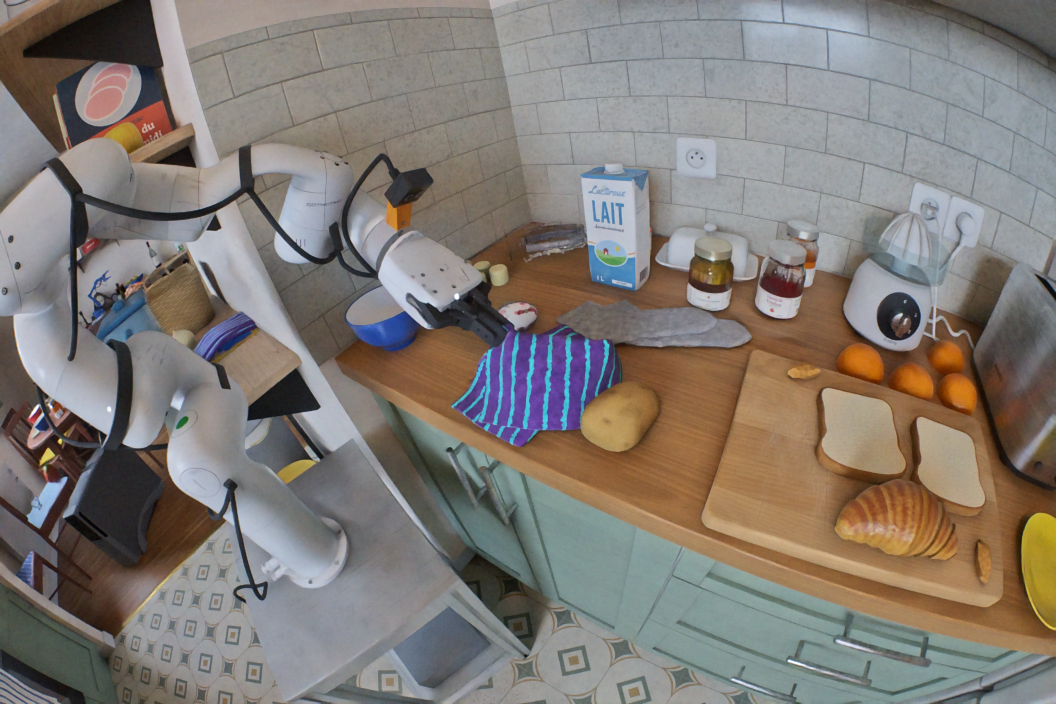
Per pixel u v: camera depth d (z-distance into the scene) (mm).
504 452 424
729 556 289
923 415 285
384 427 774
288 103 418
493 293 689
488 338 452
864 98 351
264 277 521
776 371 395
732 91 497
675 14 454
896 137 350
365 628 425
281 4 331
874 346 412
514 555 843
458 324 449
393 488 890
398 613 441
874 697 320
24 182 1209
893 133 350
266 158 308
